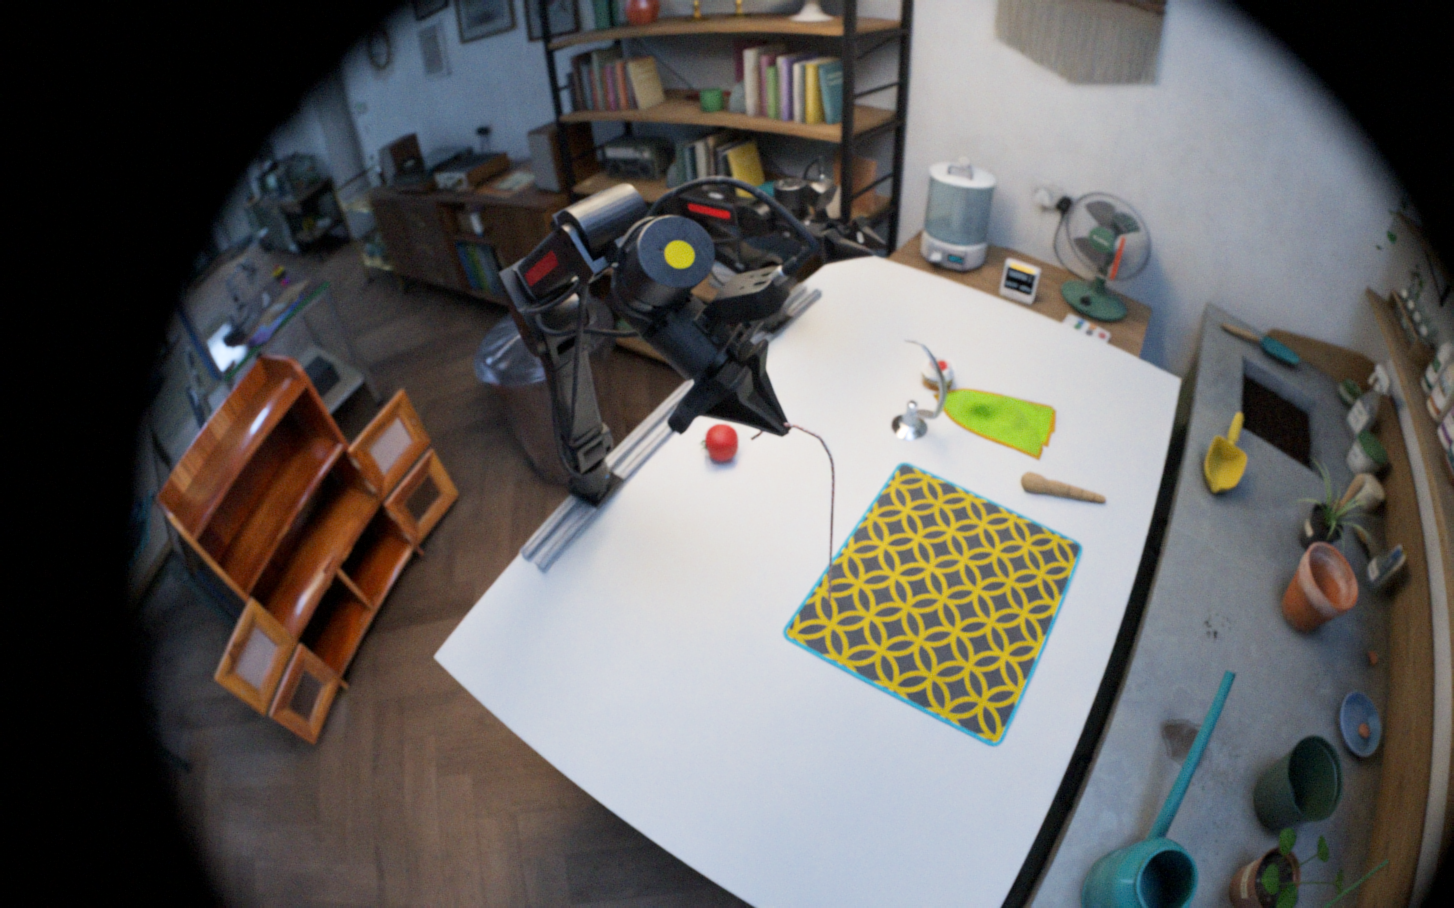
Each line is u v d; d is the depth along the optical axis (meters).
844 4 1.027
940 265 1.600
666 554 0.963
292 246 4.154
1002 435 1.100
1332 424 1.195
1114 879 0.599
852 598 0.919
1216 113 1.022
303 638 1.743
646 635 0.886
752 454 1.076
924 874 0.704
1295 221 1.098
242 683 1.199
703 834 0.732
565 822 1.555
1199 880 0.664
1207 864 0.676
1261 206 1.140
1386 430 1.089
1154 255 1.471
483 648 0.868
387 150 2.289
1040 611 0.905
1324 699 0.798
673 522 0.997
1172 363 1.696
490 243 2.338
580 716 0.815
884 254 2.012
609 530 0.989
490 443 2.359
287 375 1.302
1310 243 1.110
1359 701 0.778
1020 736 0.802
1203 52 0.902
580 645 0.875
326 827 1.444
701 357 0.502
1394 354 0.860
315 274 3.724
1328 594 0.848
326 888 1.324
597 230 0.438
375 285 3.348
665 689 0.841
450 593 1.959
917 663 0.862
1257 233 1.207
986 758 0.787
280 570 1.586
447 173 2.208
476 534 2.099
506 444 2.350
